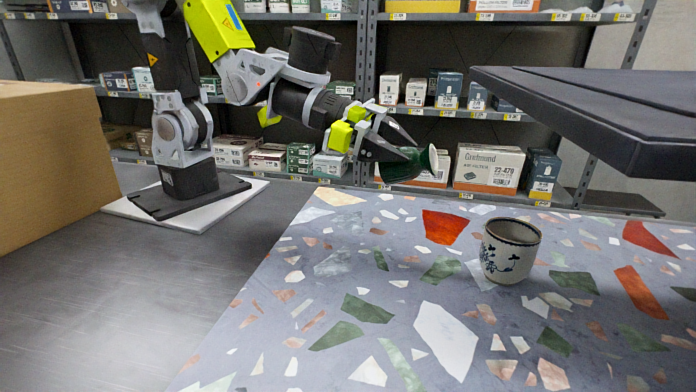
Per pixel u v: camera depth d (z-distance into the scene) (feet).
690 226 1.808
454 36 5.672
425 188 5.328
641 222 1.833
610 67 5.361
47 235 1.634
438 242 1.622
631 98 0.575
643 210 5.267
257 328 1.126
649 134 0.368
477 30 5.559
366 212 1.892
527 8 4.117
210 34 1.445
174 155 1.908
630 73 1.014
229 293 1.283
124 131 7.135
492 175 5.058
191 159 1.850
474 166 5.069
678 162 0.364
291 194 2.104
